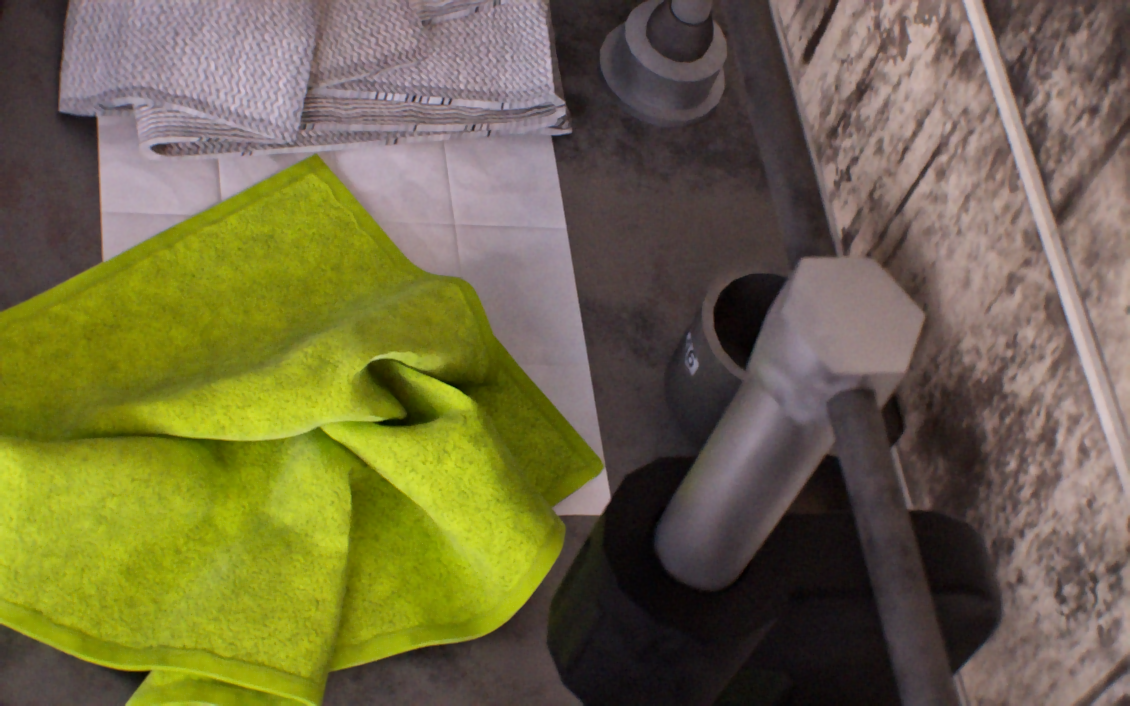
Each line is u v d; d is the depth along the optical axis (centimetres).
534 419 79.2
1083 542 72.8
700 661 50.5
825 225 44.7
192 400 72.9
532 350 81.0
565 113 85.1
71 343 76.2
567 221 84.5
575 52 89.0
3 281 77.1
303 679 70.4
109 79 80.4
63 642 70.6
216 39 80.6
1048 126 74.7
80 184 80.0
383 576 74.1
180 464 72.8
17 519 69.5
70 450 69.8
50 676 70.1
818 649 54.1
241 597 71.2
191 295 78.4
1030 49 75.8
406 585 74.2
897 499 41.6
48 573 71.0
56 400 74.9
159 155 80.7
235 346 77.2
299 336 76.9
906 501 84.9
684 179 87.0
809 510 79.4
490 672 74.0
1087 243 72.4
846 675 55.9
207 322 77.9
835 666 55.3
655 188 86.4
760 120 46.1
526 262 83.0
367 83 83.5
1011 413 77.2
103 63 80.9
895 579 40.8
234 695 70.3
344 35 83.4
